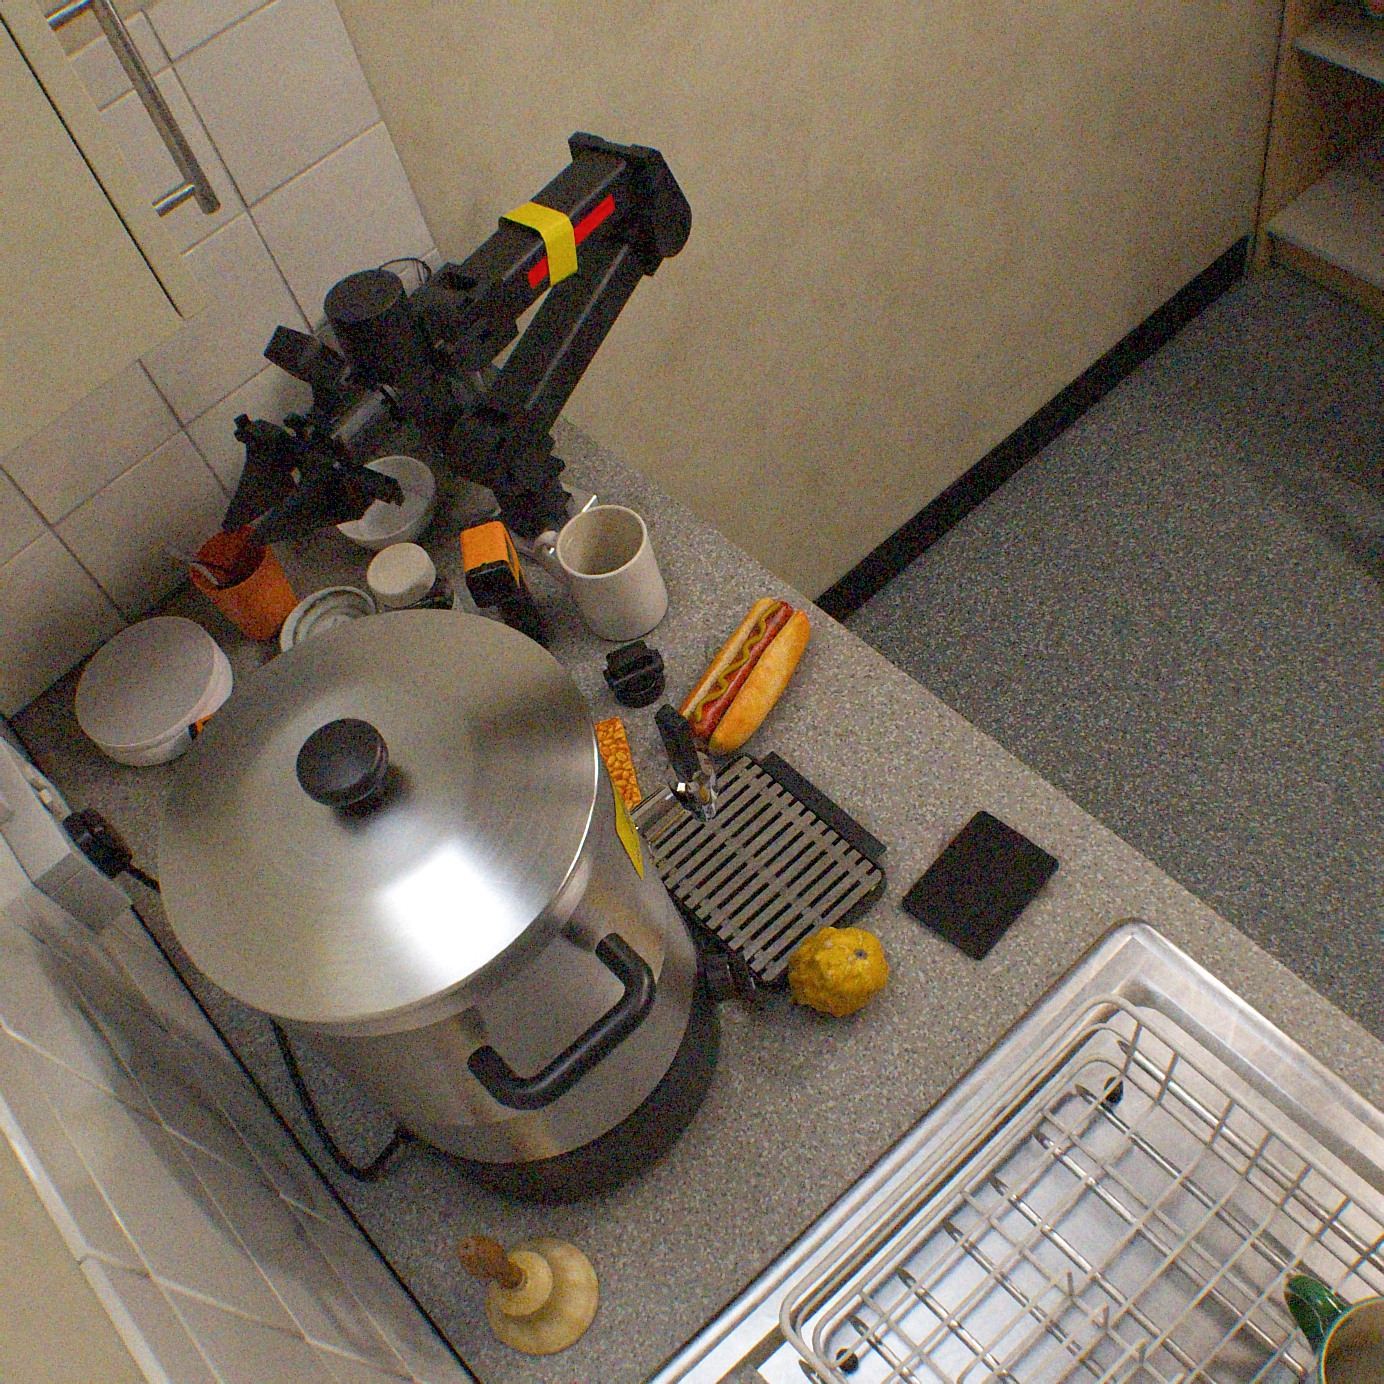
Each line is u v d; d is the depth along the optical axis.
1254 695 2.158
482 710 0.759
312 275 1.311
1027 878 1.084
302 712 0.778
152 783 1.290
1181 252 2.431
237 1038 1.134
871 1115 1.012
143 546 1.358
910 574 2.397
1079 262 2.224
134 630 1.345
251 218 1.234
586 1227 1.004
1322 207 2.538
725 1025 1.068
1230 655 2.203
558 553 1.219
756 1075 1.043
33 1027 0.683
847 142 1.705
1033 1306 0.834
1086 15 1.865
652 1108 0.943
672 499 1.358
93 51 1.048
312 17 1.156
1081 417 2.516
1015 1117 0.996
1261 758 2.100
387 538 1.330
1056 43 1.859
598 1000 0.807
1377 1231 0.907
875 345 1.990
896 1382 0.915
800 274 1.793
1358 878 1.971
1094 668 2.236
